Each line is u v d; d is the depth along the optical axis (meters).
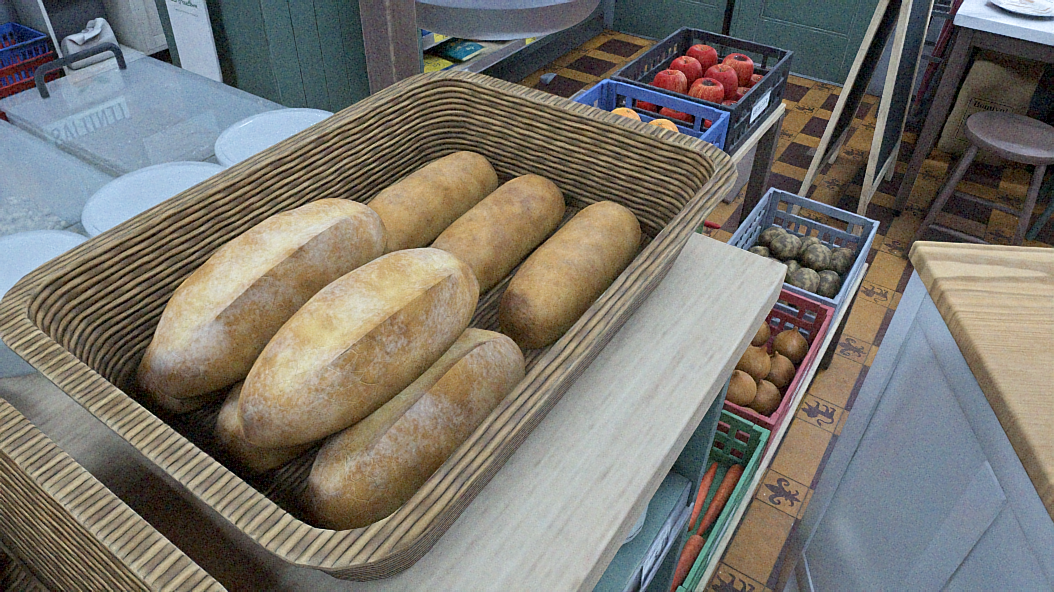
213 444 0.396
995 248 0.926
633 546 0.685
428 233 0.553
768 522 1.638
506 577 0.363
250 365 0.395
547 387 0.348
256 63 2.323
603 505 0.396
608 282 0.515
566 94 3.379
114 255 0.436
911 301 0.958
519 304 0.469
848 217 1.764
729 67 1.561
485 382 0.400
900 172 2.870
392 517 0.292
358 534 0.285
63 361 0.356
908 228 2.563
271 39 2.232
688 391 0.462
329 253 0.412
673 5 3.766
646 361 0.482
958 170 2.211
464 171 0.583
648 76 1.666
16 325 0.376
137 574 0.271
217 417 0.429
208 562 0.366
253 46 2.284
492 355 0.412
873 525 1.044
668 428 0.438
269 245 0.405
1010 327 0.808
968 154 2.178
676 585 1.123
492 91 0.615
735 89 1.562
